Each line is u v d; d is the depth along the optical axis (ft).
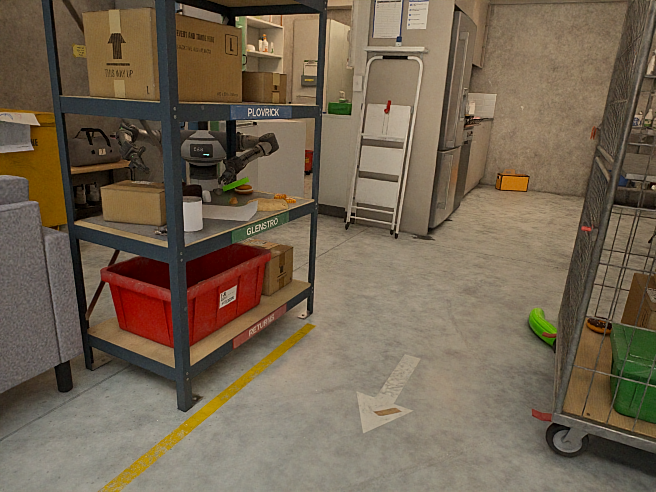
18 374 4.554
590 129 18.550
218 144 7.757
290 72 20.461
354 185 12.831
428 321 7.514
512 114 19.720
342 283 8.872
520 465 4.567
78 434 4.653
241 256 6.645
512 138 19.960
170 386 5.504
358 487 4.210
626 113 3.564
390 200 11.845
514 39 18.969
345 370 6.032
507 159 20.266
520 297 8.663
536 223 14.374
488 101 20.001
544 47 18.556
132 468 4.274
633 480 4.436
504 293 8.811
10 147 7.596
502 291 8.902
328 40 19.469
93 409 5.030
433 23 10.901
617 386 4.115
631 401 4.297
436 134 11.525
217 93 5.080
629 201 18.558
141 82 4.395
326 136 13.283
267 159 12.399
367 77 11.815
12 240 4.266
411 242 11.707
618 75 5.218
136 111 4.278
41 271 4.582
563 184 19.504
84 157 11.358
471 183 18.301
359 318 7.490
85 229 5.067
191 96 4.760
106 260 9.377
